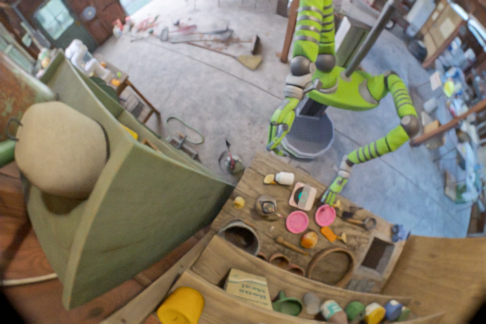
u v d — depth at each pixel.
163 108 2.034
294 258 0.727
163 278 0.244
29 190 0.126
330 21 0.511
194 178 0.348
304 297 0.393
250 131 1.910
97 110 0.185
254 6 2.908
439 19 1.603
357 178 1.685
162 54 2.414
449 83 1.253
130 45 2.599
